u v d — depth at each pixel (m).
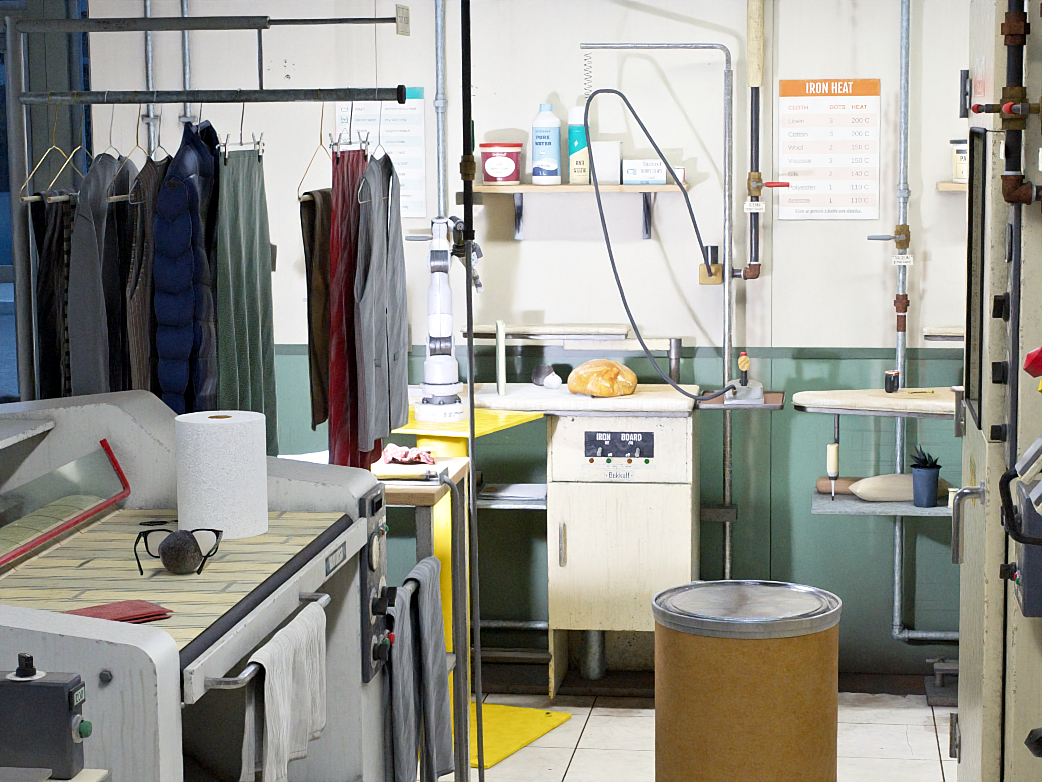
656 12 6.482
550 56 6.544
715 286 6.563
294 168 6.702
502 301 6.662
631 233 6.578
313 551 3.736
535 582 6.762
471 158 4.744
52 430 4.113
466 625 5.280
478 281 6.153
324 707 3.439
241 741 4.140
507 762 5.780
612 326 6.512
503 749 5.854
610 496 6.166
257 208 4.570
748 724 4.609
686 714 4.667
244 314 4.436
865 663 6.646
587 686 6.424
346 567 4.065
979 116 4.086
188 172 4.295
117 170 4.496
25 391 4.573
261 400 4.559
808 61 6.437
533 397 6.201
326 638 4.089
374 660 4.130
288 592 3.465
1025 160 3.593
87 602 3.295
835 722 4.744
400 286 4.554
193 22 4.422
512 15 6.545
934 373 6.502
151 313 4.428
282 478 4.060
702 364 6.599
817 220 6.493
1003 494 3.285
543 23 6.535
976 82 4.174
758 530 6.640
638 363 6.627
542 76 6.556
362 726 4.106
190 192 4.289
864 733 6.017
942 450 6.529
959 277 6.455
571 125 6.456
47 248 4.443
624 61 6.515
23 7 9.730
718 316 6.573
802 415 6.575
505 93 6.578
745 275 6.461
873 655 6.639
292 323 6.766
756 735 4.612
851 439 6.563
